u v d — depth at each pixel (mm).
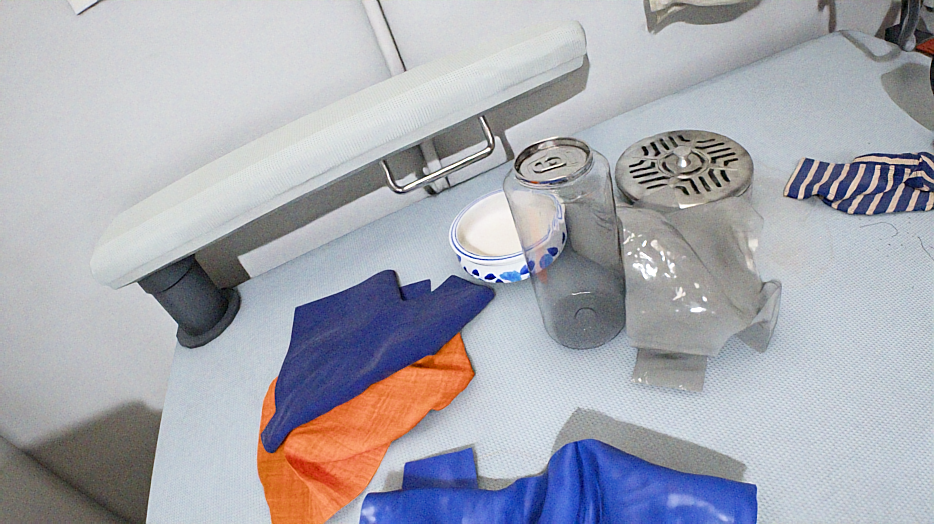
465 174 713
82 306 637
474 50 530
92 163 538
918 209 372
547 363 403
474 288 488
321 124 500
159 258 486
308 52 557
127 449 820
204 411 480
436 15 576
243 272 694
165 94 528
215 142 580
